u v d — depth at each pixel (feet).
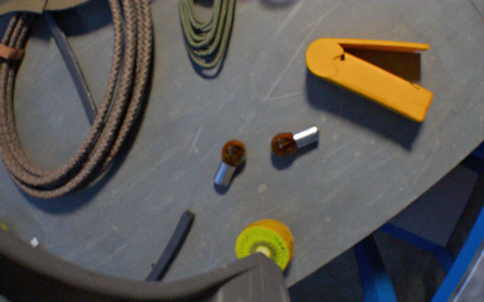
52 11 1.272
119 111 1.161
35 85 1.345
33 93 1.351
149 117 1.267
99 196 1.342
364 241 2.613
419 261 4.174
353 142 1.154
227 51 1.192
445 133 1.092
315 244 1.214
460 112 1.073
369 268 2.171
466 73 1.053
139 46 1.180
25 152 1.392
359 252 2.556
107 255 1.369
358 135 1.149
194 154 1.253
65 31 1.293
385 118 1.126
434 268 4.144
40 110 1.352
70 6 1.147
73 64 1.250
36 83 1.343
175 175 1.274
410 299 4.246
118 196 1.326
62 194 1.256
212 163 1.245
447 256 3.107
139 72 1.168
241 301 0.319
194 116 1.237
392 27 1.086
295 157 1.193
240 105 1.205
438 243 3.100
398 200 1.147
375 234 4.244
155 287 0.200
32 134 1.373
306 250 1.222
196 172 1.259
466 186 2.992
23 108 1.370
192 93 1.229
